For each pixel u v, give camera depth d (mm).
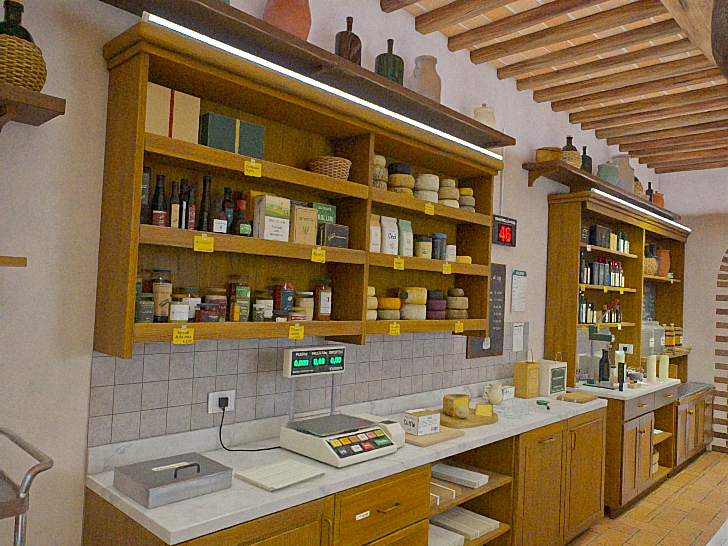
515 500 2921
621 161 5205
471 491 2680
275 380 2494
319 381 2687
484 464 3038
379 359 3000
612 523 3959
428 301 3093
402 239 2818
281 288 2418
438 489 2585
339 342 2781
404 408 3137
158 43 1787
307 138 2609
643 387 4443
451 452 2460
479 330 3358
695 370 6208
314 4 2648
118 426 1988
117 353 1788
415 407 3210
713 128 4759
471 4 2936
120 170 1847
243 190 2355
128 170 1804
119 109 1878
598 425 3711
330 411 2722
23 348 1775
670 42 3366
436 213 2951
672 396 4878
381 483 2135
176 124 1958
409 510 2257
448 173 3373
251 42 2207
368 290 2688
